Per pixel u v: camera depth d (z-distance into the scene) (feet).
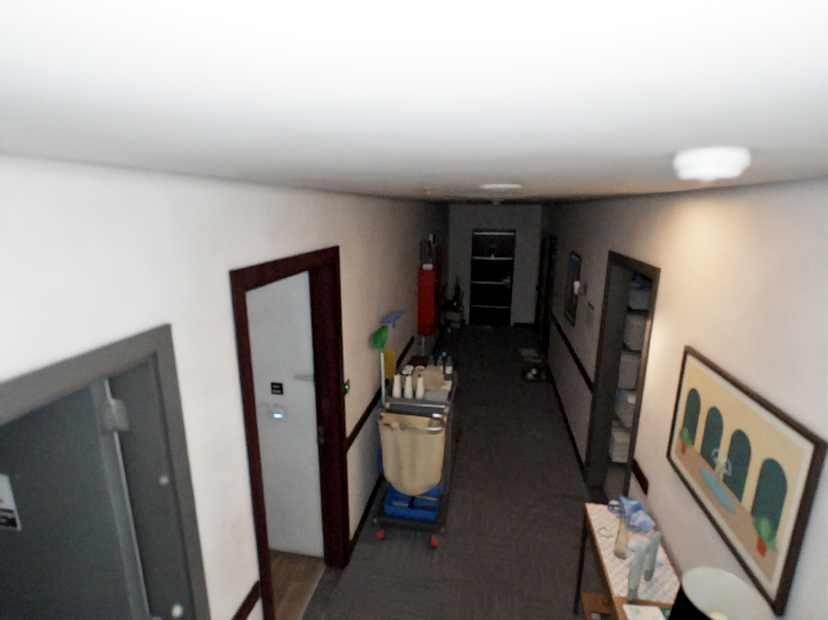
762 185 5.083
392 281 13.252
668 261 7.675
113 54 0.901
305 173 3.998
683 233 7.126
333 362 8.606
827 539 3.889
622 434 13.273
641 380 8.577
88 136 1.959
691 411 6.471
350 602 8.982
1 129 1.793
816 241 4.194
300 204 6.700
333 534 9.625
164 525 4.271
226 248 4.886
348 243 9.025
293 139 2.010
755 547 4.828
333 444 9.063
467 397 18.771
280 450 9.637
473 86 1.122
